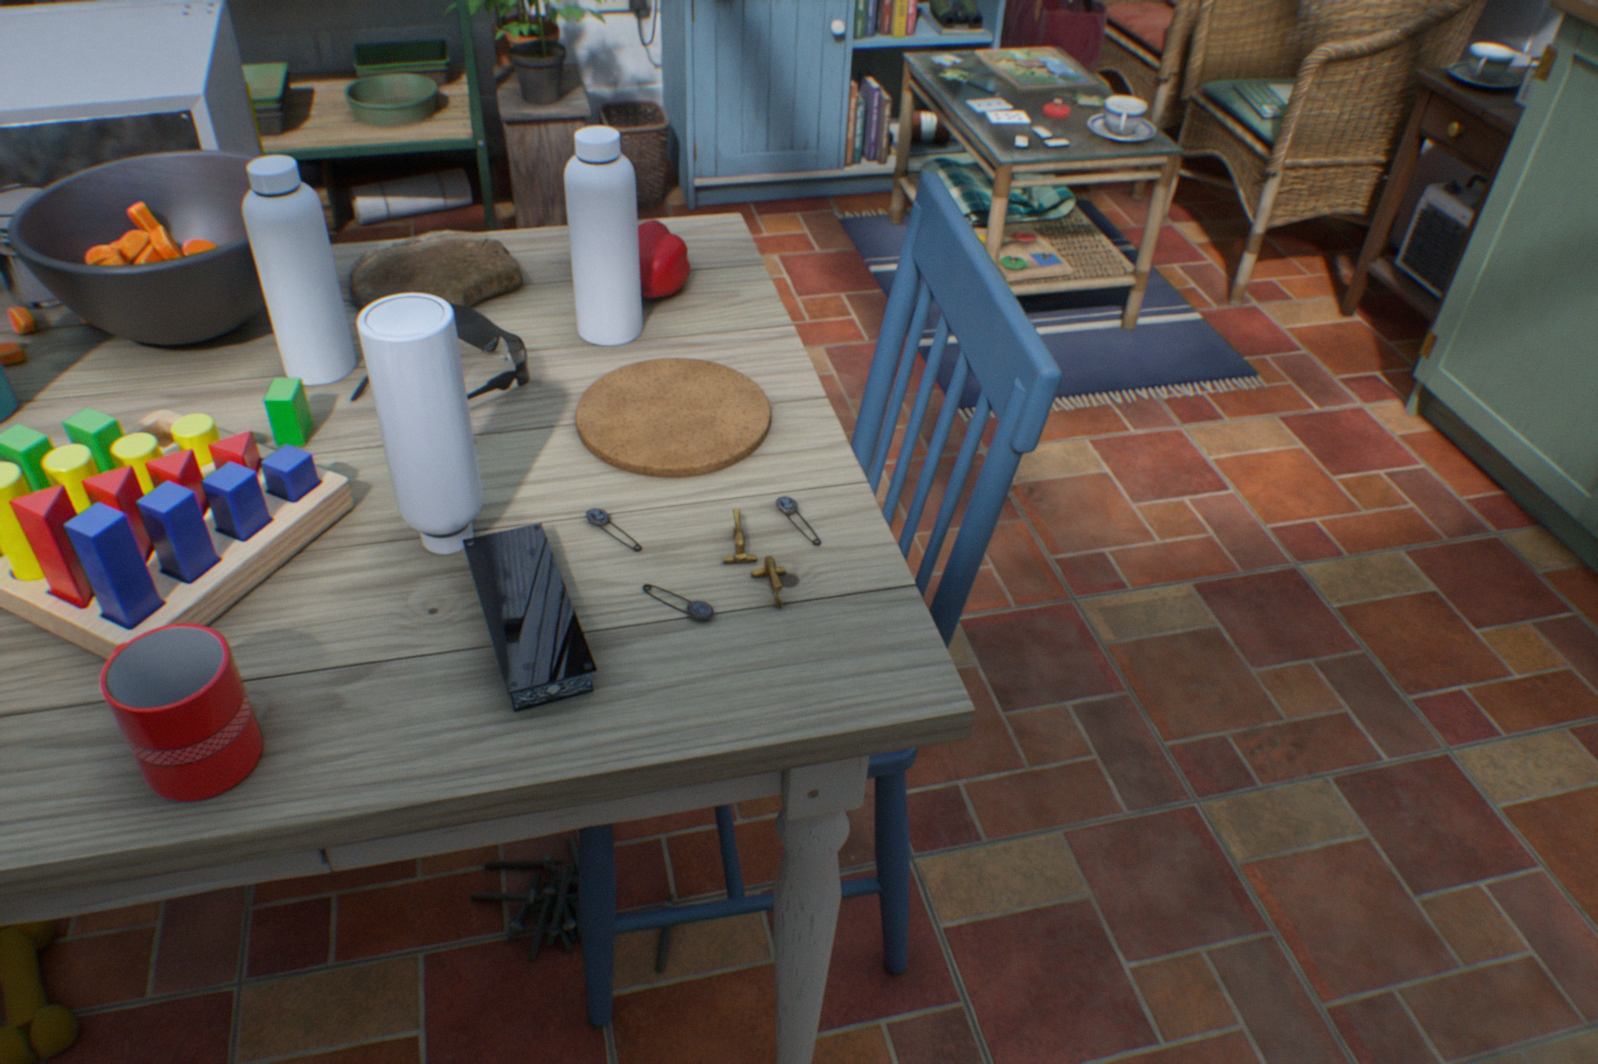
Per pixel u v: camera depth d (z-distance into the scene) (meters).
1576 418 2.174
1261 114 2.830
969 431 1.101
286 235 1.099
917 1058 1.474
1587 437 2.155
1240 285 2.927
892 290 1.303
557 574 0.966
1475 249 2.345
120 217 1.287
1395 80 2.643
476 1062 1.448
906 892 1.444
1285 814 1.779
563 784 0.846
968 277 1.113
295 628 0.944
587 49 3.322
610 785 0.859
